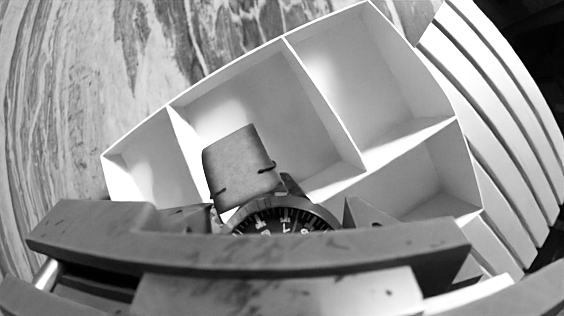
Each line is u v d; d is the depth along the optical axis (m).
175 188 0.215
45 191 0.222
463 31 0.202
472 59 0.208
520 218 0.237
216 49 0.205
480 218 0.227
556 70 0.557
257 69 0.203
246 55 0.172
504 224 0.228
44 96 0.208
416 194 0.218
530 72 0.715
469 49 0.204
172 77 0.208
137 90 0.209
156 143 0.210
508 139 0.215
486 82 0.220
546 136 0.221
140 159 0.211
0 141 0.214
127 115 0.212
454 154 0.170
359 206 0.085
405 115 0.209
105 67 0.206
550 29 0.611
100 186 0.220
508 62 0.204
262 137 0.210
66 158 0.217
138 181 0.214
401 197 0.218
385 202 0.218
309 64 0.203
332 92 0.206
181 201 0.216
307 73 0.163
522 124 0.213
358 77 0.204
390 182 0.216
